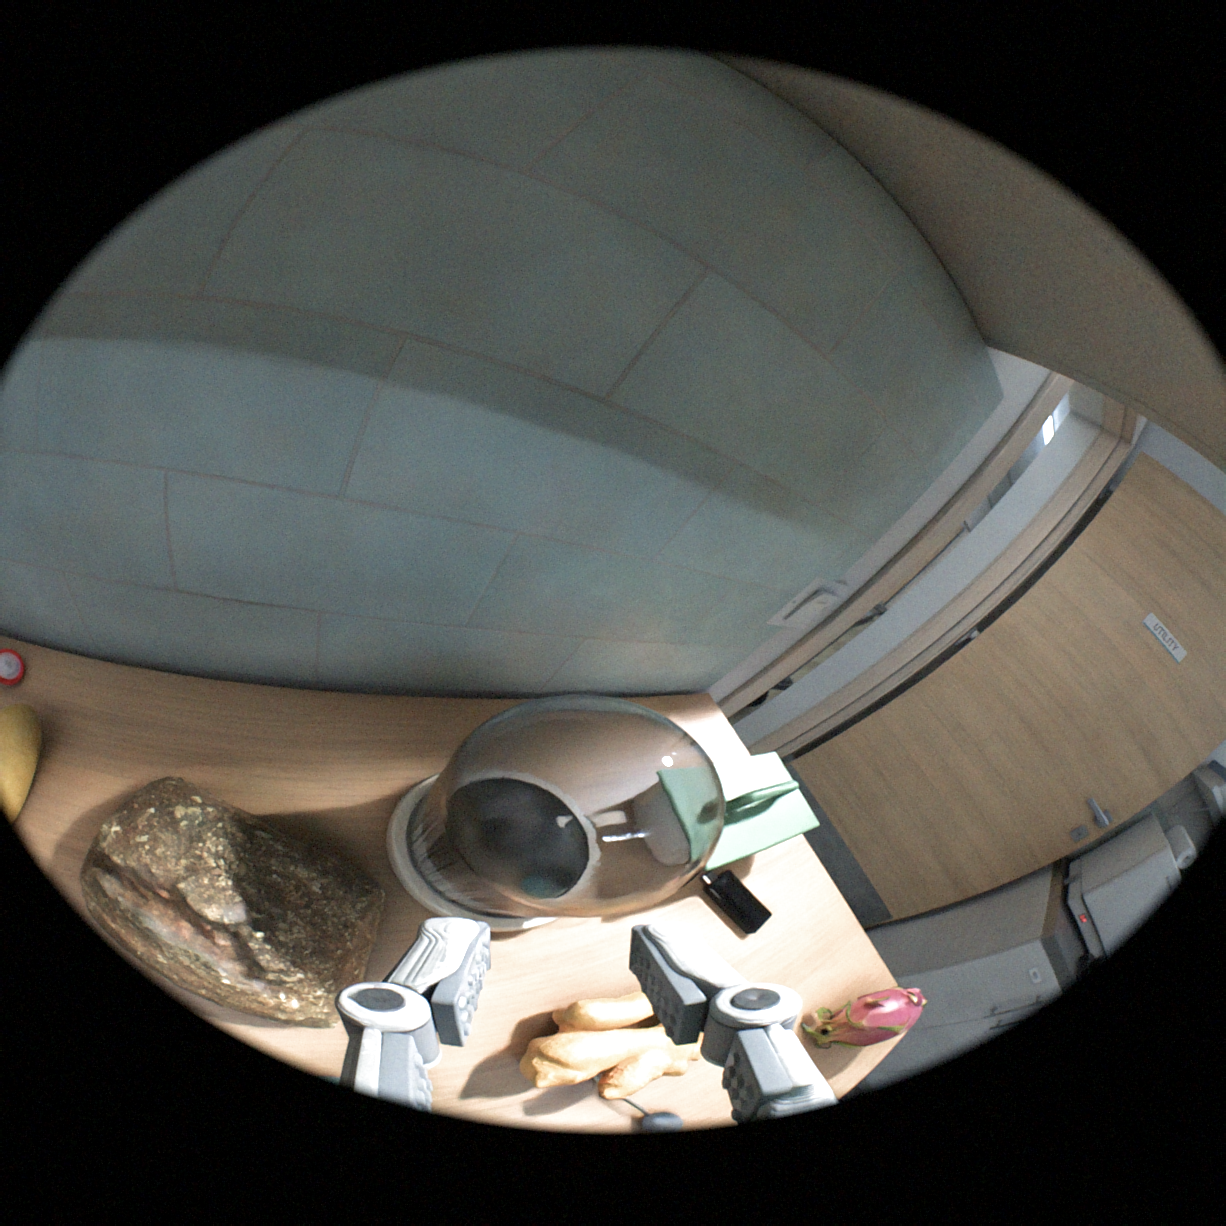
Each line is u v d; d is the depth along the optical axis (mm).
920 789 1012
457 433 178
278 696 248
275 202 55
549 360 164
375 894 143
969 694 987
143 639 178
